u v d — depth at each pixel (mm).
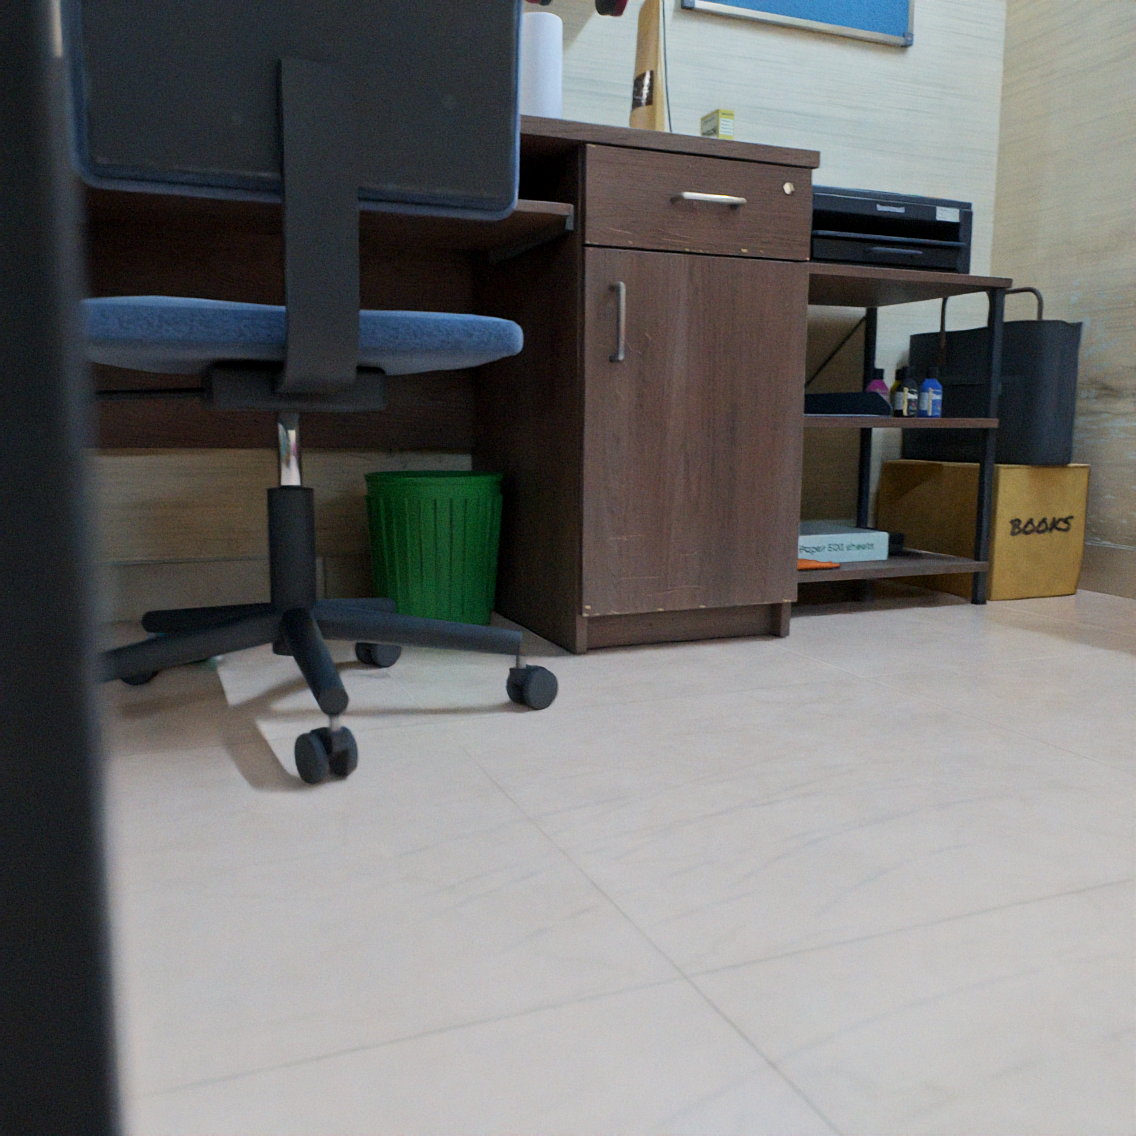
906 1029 609
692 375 1558
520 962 682
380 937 714
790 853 857
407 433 1939
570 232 1509
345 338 963
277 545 1209
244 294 1799
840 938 716
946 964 683
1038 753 1121
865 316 2305
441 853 852
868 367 2305
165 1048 586
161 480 1820
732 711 1276
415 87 963
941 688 1393
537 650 1608
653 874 815
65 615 133
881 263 1888
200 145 907
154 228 1732
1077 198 2208
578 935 718
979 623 1848
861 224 1948
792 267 1598
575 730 1194
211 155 912
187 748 1120
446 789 1000
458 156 992
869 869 827
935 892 787
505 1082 558
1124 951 701
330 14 923
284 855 847
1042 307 2151
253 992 644
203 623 1308
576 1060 578
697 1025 612
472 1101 542
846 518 2382
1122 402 2131
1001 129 2391
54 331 129
